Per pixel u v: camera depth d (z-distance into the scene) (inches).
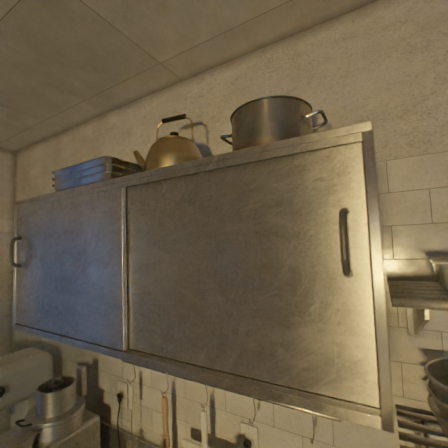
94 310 37.60
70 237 41.27
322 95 36.62
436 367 26.42
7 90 50.03
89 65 44.06
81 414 48.48
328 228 23.29
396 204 31.75
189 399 45.52
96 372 58.11
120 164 41.86
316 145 23.22
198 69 46.11
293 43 38.99
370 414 20.35
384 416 19.84
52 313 42.94
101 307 36.86
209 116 45.95
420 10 31.26
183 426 45.90
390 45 32.74
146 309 33.71
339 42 35.77
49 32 36.95
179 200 31.77
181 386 46.48
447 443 24.09
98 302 37.23
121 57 42.47
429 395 25.66
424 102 30.78
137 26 36.54
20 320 48.11
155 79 48.48
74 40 38.59
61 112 58.96
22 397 54.87
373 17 33.80
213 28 37.34
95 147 61.65
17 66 43.57
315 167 24.07
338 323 22.55
